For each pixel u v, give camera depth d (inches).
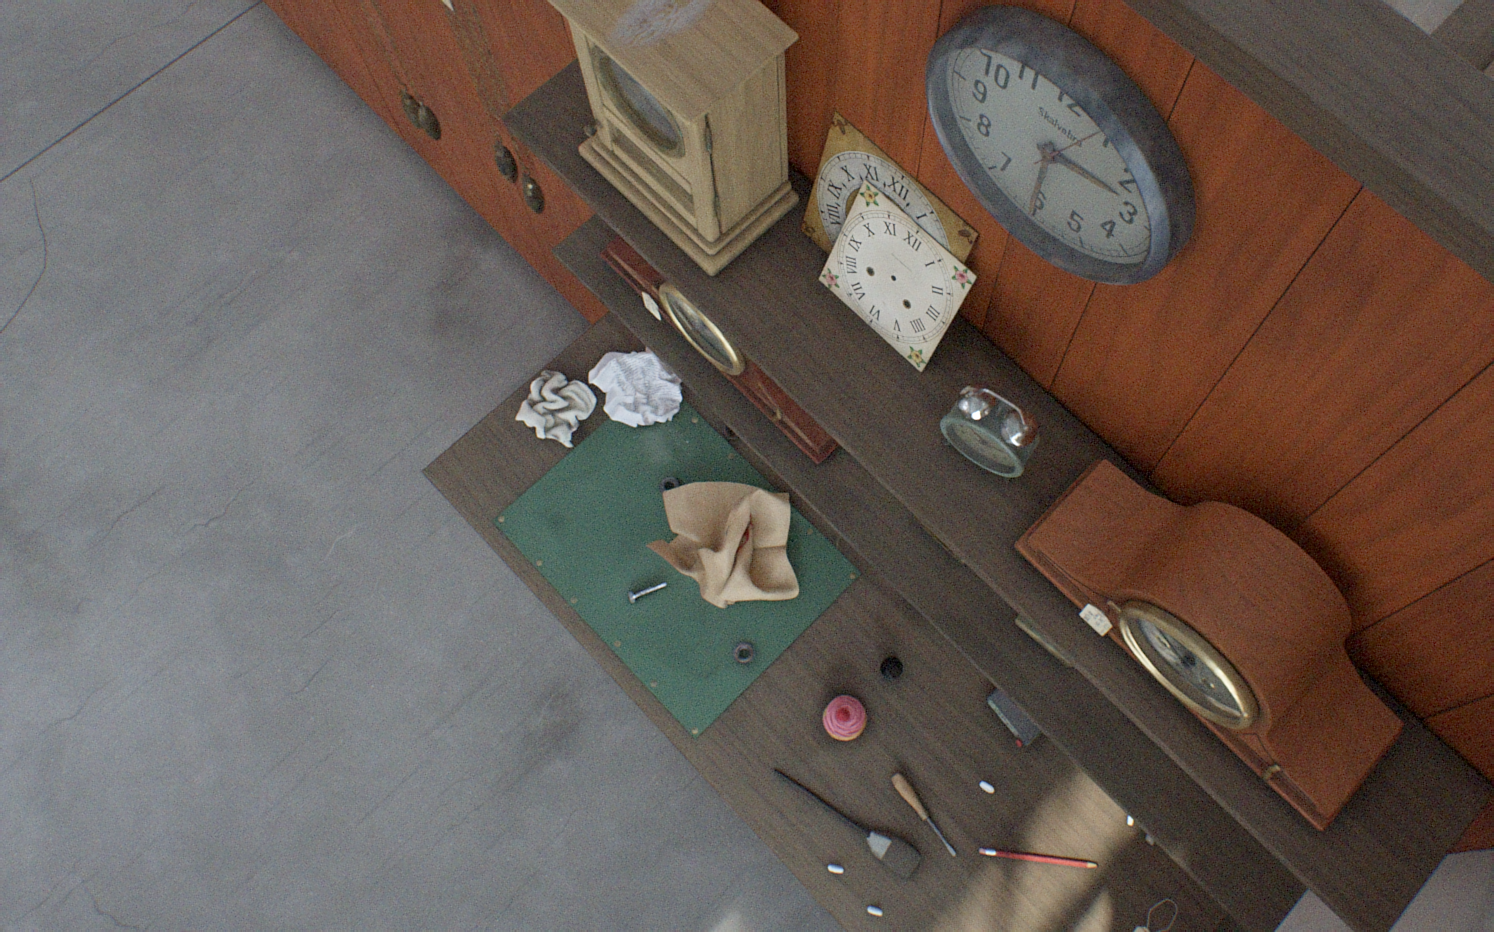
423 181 135.74
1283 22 34.92
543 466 88.86
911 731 82.57
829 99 55.88
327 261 132.02
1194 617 48.08
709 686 83.31
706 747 81.98
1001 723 82.85
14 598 118.48
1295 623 48.30
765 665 83.87
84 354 127.71
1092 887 79.23
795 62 55.89
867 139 55.58
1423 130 33.69
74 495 122.26
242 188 135.07
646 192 61.83
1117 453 58.56
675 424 90.05
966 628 69.02
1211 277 43.62
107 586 119.04
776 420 71.86
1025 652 68.59
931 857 79.73
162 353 127.89
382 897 109.44
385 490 122.95
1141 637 51.09
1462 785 53.16
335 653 117.08
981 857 79.78
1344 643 54.69
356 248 132.64
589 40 54.60
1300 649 48.45
